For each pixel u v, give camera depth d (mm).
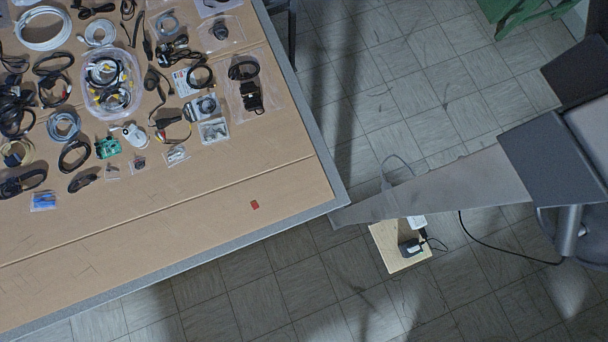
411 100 2067
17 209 1121
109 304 1727
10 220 1111
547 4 2277
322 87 2082
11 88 1207
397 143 1989
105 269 1074
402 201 707
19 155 1172
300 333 1704
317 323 1718
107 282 1064
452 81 2107
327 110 2040
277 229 1123
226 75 1269
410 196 654
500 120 2040
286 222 1130
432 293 1766
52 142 1187
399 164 1954
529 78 2121
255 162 1178
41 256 1082
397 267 916
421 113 2044
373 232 940
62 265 1076
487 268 1804
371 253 1816
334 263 1799
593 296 1774
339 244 1826
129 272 1073
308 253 1811
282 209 1135
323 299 1749
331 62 2130
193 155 1182
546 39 2201
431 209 584
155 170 1165
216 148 1190
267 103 1240
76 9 1338
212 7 1337
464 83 2104
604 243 414
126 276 1070
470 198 454
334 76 2104
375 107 2050
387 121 2026
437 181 526
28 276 1065
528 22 2235
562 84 349
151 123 1212
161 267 1079
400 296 1759
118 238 1101
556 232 451
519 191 358
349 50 2156
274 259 1800
